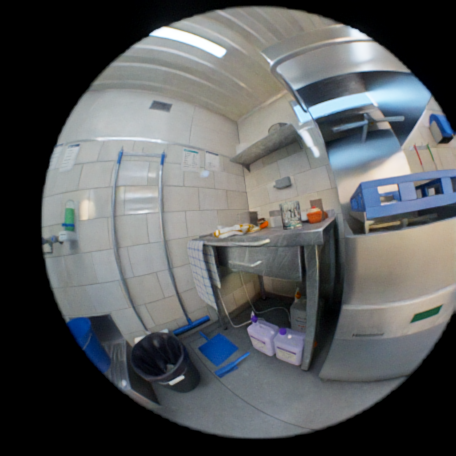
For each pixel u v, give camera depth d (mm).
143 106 407
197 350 512
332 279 769
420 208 112
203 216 933
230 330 791
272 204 1164
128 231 472
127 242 457
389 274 134
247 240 433
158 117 567
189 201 848
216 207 1042
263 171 1191
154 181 630
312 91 494
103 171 296
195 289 773
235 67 490
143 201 567
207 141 1003
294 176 988
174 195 754
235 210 1212
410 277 93
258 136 1178
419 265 79
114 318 218
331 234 772
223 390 197
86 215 210
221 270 989
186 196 831
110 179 355
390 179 172
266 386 239
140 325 353
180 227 773
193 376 224
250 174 1306
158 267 599
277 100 938
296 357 371
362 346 132
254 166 1259
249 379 299
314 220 495
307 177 915
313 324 304
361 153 547
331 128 693
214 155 1062
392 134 325
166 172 702
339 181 695
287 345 415
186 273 750
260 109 1104
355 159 587
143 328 359
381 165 465
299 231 311
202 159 958
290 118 903
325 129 728
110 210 371
